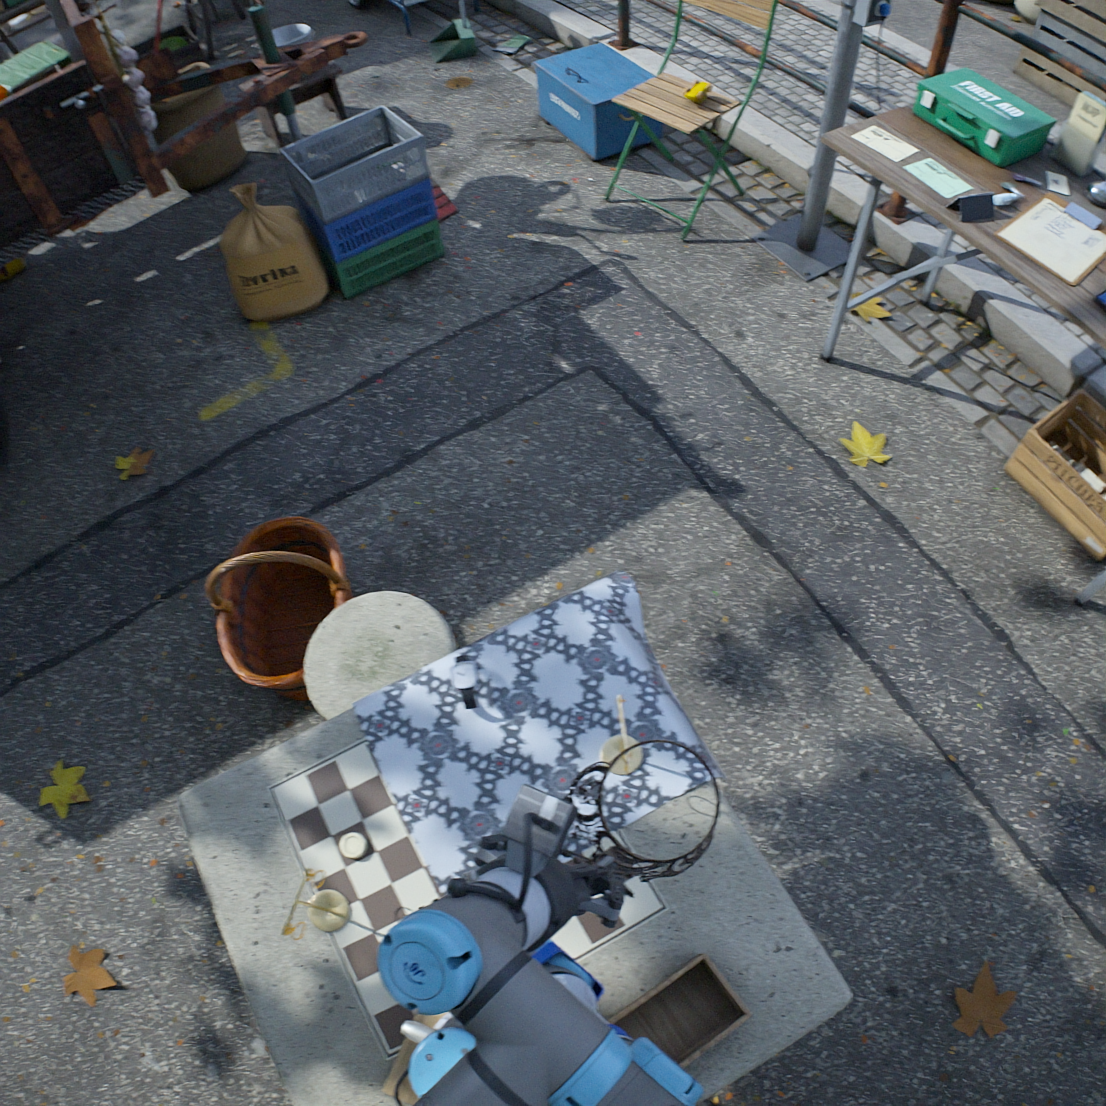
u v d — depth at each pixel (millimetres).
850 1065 1417
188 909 1659
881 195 2705
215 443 2388
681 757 1071
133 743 1882
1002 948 1507
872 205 1892
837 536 2087
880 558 2044
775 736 1815
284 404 2452
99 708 1936
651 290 2624
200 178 3110
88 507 2292
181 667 1990
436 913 445
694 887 980
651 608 2010
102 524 2253
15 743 1888
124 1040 1494
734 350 2459
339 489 2262
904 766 1751
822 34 3457
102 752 1871
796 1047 1449
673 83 2572
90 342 2706
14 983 1553
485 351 2513
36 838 1749
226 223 3023
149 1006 1538
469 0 4104
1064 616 1914
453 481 2252
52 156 1673
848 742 1793
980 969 1490
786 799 1735
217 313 2719
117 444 2421
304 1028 903
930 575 2007
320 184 2270
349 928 972
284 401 2459
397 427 2369
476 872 565
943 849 1640
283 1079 871
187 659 2002
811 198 2512
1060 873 1577
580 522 2156
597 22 3597
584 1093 395
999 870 1599
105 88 1608
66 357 2676
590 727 1104
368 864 1017
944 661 1879
